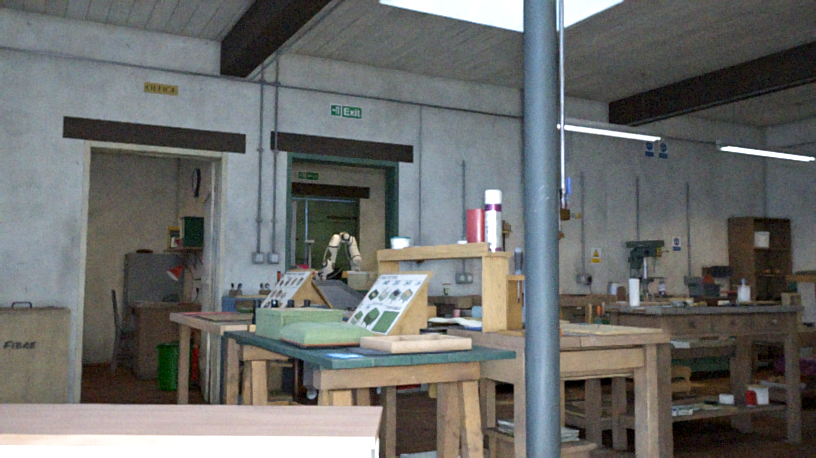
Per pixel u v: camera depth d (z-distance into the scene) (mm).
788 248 8802
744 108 8267
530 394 2275
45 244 5346
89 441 974
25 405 1196
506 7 5720
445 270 6923
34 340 4713
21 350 4675
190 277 8418
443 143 7008
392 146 6746
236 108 6081
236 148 6058
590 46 6113
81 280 5442
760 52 6245
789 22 5522
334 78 6518
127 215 9015
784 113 8502
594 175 7878
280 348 2513
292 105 6314
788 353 4694
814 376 6420
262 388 3020
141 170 9127
